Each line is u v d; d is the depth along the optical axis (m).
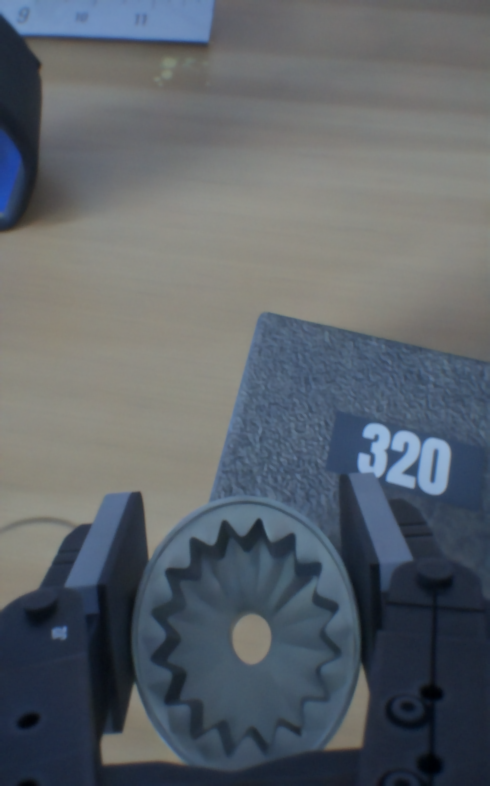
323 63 0.295
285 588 0.141
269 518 0.127
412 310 0.242
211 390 0.233
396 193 0.264
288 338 0.209
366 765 0.063
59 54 0.306
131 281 0.253
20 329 0.247
